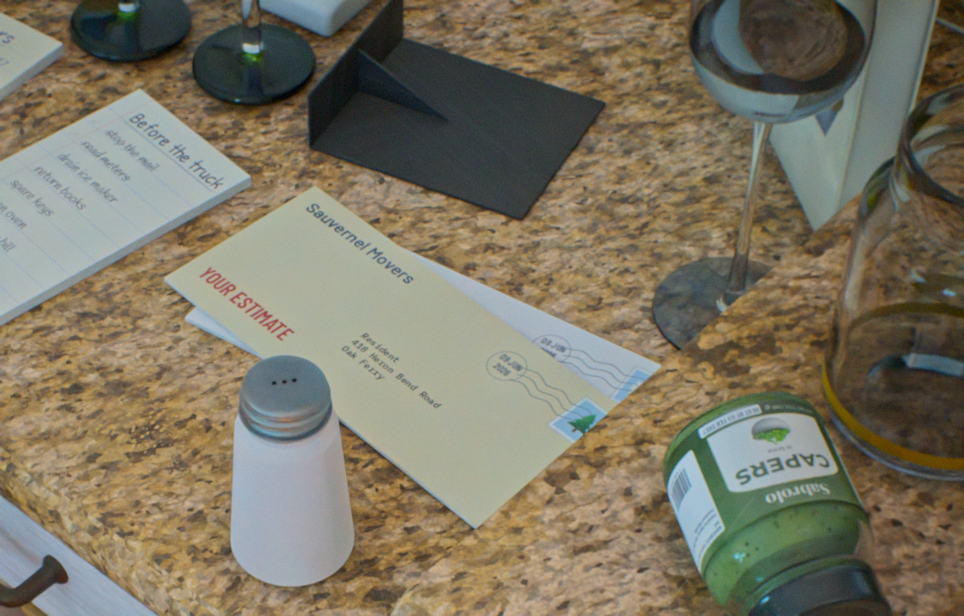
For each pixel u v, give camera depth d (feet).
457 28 4.054
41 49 4.000
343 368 3.454
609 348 3.480
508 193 3.731
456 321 3.519
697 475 2.426
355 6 4.040
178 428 3.393
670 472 2.476
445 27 4.057
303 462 2.980
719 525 2.385
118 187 3.745
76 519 3.295
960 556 2.542
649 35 4.028
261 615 3.144
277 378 2.961
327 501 3.060
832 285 2.849
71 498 3.306
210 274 3.605
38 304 3.585
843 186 3.524
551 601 2.510
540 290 3.582
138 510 3.283
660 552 2.555
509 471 3.301
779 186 3.741
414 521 3.257
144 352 3.506
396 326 3.514
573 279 3.598
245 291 3.576
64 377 3.472
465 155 3.799
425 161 3.791
